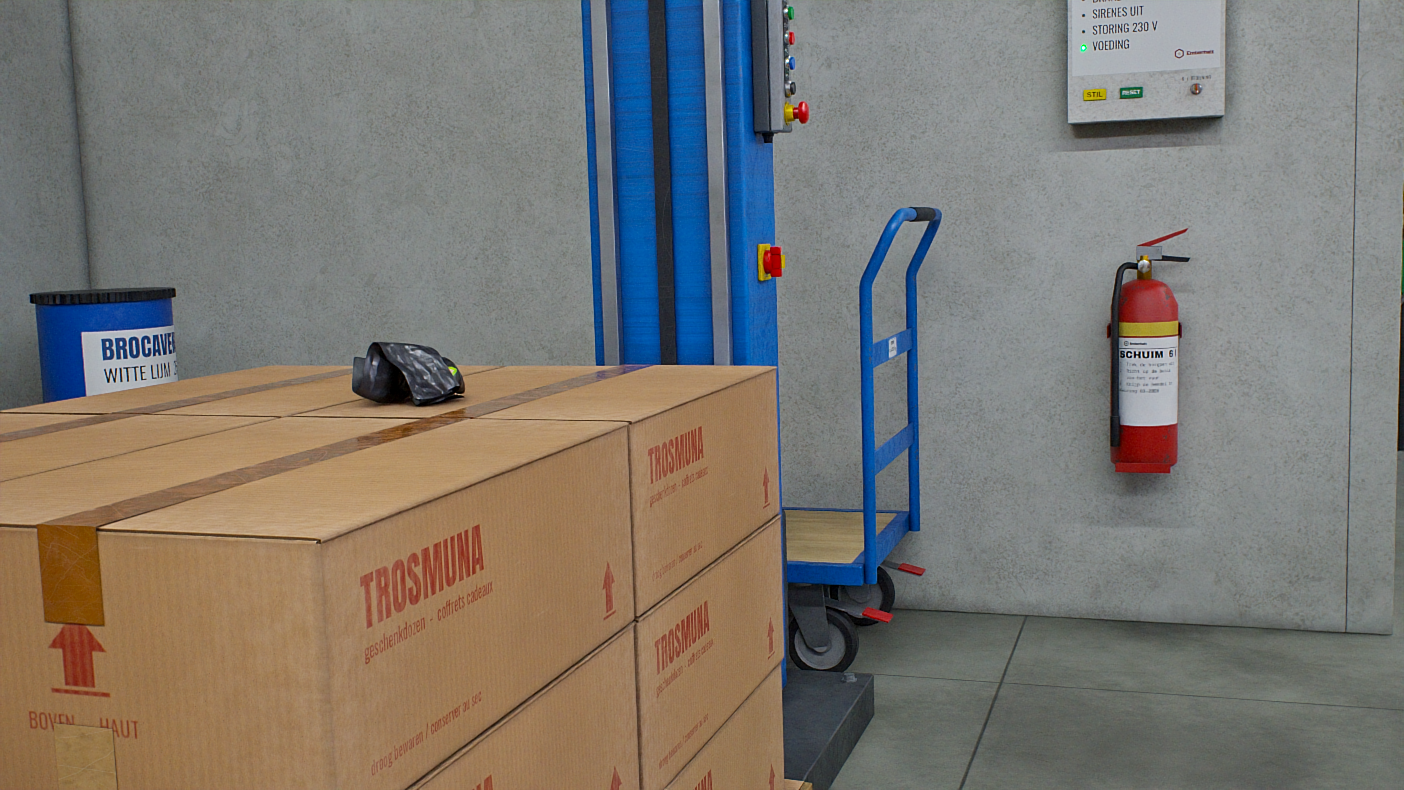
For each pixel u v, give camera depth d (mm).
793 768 2410
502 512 1119
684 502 1525
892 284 3598
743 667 1732
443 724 1032
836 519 3512
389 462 1162
